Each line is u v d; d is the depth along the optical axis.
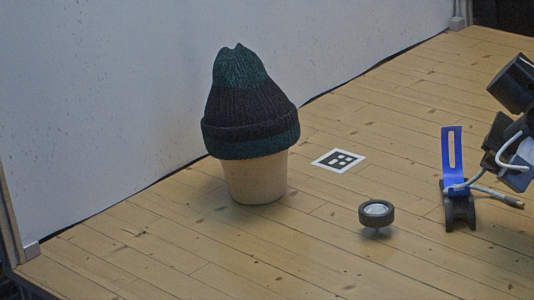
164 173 2.032
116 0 1.843
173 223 1.876
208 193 1.961
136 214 1.914
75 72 1.814
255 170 1.856
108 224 1.890
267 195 1.897
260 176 1.867
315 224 1.838
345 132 2.138
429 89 2.288
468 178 1.938
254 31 2.116
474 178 1.758
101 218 1.910
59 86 1.798
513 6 3.681
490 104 2.201
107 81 1.868
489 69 2.357
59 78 1.794
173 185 1.998
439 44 2.505
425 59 2.433
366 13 2.358
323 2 2.238
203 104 2.057
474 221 1.774
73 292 1.710
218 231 1.841
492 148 1.652
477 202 1.862
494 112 2.167
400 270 1.696
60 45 1.778
